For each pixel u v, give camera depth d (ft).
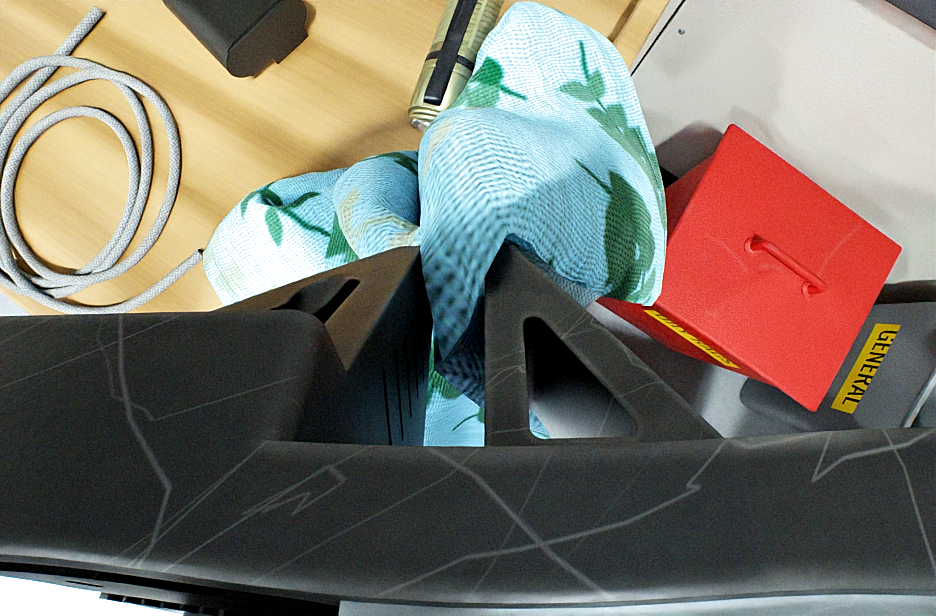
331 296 0.182
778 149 1.980
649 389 0.166
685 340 2.362
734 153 1.738
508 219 0.236
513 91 0.537
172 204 0.690
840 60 1.365
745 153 1.736
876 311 2.263
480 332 0.260
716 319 1.749
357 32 0.683
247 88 0.690
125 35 0.697
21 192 0.707
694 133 2.312
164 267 0.698
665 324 2.254
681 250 1.752
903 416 1.806
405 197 0.385
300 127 0.688
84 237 0.703
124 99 0.698
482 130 0.260
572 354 0.183
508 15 0.555
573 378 0.191
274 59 0.668
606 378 0.172
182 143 0.695
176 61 0.694
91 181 0.702
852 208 1.994
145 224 0.699
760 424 3.173
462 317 0.211
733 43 1.586
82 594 1.031
